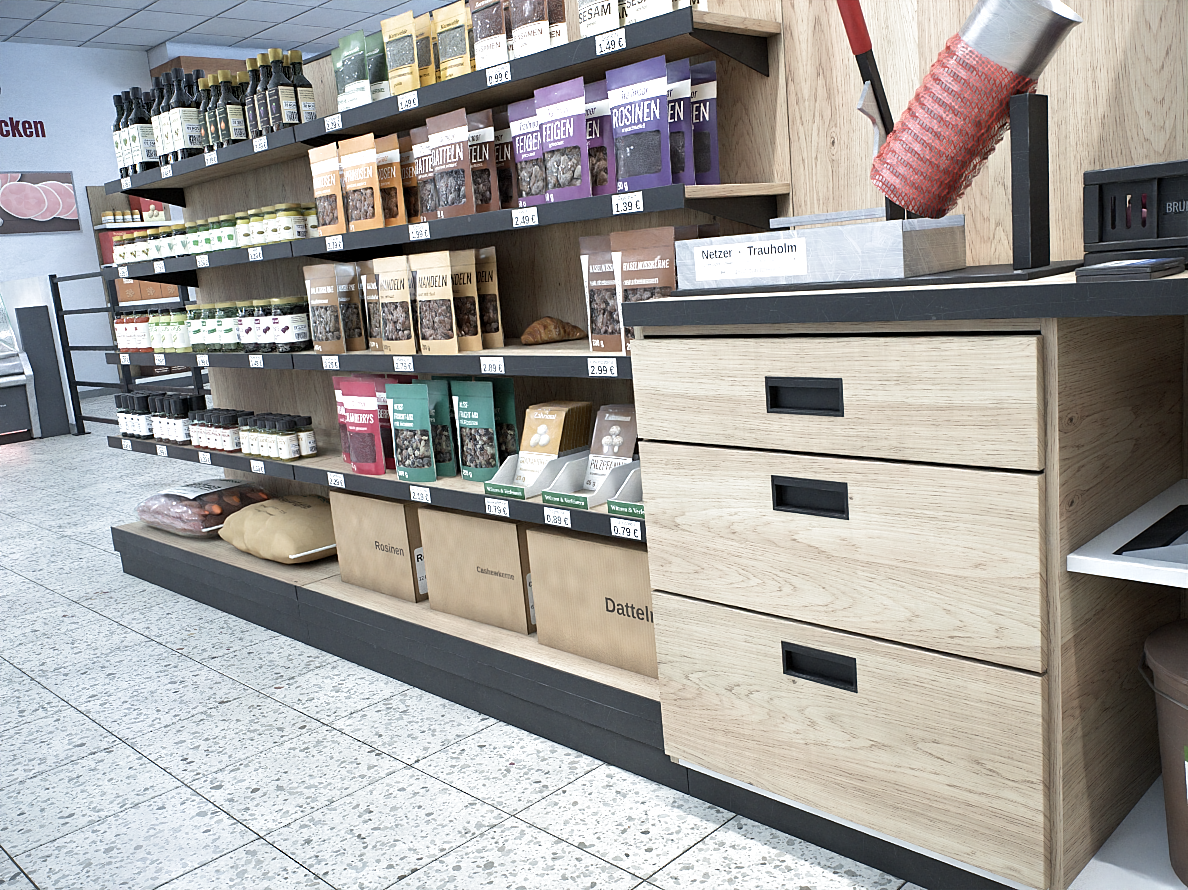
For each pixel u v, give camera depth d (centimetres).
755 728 153.7
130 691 244.2
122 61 986.3
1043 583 119.3
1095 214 120.5
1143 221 119.3
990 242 161.3
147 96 326.5
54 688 250.5
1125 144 145.3
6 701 245.0
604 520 180.3
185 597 315.1
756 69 180.7
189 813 184.6
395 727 211.8
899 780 137.4
